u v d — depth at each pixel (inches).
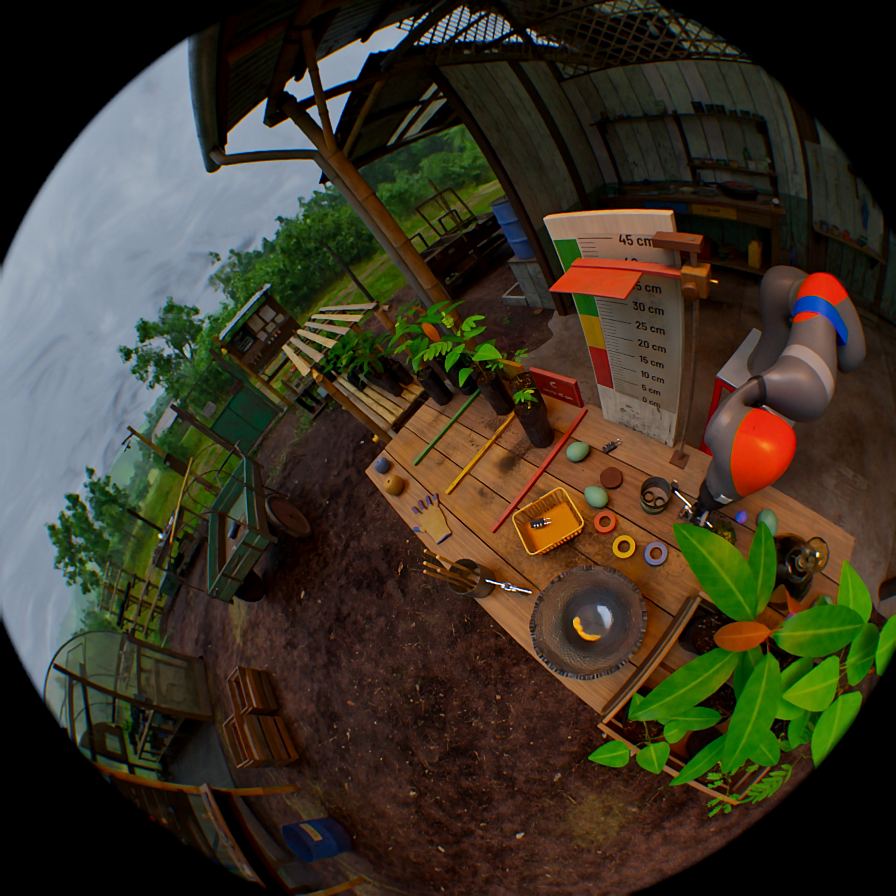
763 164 26.09
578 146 70.70
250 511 84.91
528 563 31.42
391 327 66.03
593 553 28.28
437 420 53.48
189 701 70.35
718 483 15.14
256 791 29.77
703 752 5.45
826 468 29.88
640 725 11.63
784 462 9.67
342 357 82.01
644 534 26.34
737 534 20.26
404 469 50.67
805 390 9.47
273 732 52.34
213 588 72.01
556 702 40.61
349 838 24.96
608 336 24.42
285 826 21.38
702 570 9.90
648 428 30.44
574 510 29.58
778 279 16.49
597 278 16.75
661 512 26.48
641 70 27.17
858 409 25.33
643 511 27.69
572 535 30.44
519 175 65.54
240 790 26.32
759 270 54.23
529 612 28.07
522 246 90.19
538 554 30.38
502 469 40.54
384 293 243.40
